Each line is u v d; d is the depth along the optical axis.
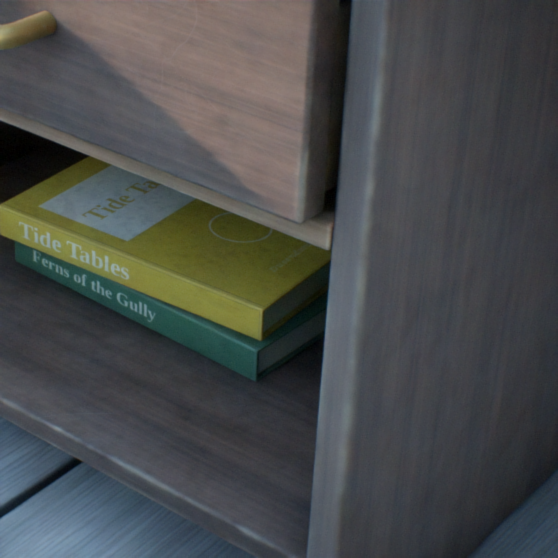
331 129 0.633
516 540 0.882
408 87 0.617
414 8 0.598
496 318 0.775
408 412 0.729
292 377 0.875
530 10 0.682
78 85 0.687
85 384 0.866
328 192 0.669
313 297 0.906
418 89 0.624
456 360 0.753
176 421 0.837
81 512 0.898
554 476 0.934
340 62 0.620
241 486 0.788
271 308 0.871
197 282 0.881
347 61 0.606
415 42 0.608
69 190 0.977
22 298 0.946
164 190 0.979
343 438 0.688
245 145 0.635
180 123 0.654
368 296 0.653
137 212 0.953
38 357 0.889
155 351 0.896
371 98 0.604
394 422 0.720
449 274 0.711
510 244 0.756
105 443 0.818
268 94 0.616
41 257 0.963
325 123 0.619
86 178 0.992
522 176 0.739
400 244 0.660
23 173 1.093
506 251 0.755
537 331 0.828
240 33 0.613
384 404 0.704
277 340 0.877
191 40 0.632
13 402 0.850
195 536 0.881
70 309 0.935
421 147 0.644
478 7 0.641
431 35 0.617
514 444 0.861
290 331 0.879
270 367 0.880
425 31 0.612
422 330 0.709
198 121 0.647
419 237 0.672
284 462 0.806
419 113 0.632
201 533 0.884
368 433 0.701
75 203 0.962
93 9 0.662
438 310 0.715
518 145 0.722
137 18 0.647
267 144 0.626
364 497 0.722
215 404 0.851
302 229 0.655
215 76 0.631
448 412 0.768
